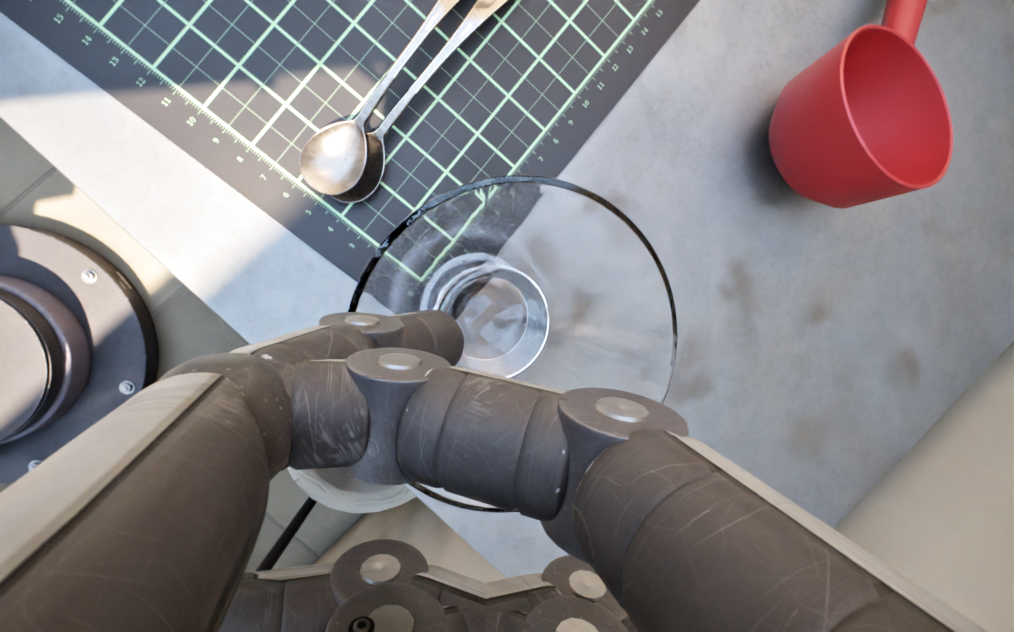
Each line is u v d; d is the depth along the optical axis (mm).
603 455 56
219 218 231
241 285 236
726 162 277
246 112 225
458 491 66
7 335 786
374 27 232
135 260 933
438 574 82
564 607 78
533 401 66
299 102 229
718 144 275
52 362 812
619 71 257
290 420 63
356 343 84
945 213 310
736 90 273
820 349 303
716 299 285
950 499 305
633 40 256
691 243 278
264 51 224
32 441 892
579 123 255
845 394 310
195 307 962
